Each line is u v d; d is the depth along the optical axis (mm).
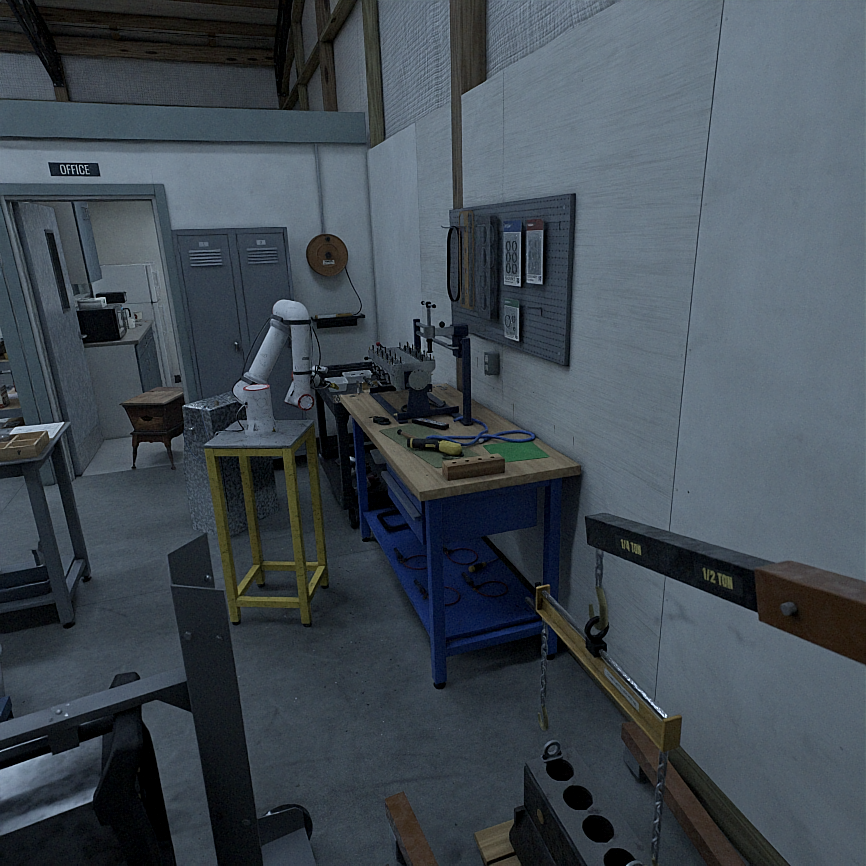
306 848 1752
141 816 1187
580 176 2135
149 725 2384
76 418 5006
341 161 4804
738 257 1540
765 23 1398
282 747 2253
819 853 1559
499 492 2332
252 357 4554
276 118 4547
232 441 2717
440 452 2523
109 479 4866
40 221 4764
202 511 3869
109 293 6579
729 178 1538
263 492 4039
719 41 1524
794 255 1394
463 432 2776
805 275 1375
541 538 2781
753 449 1572
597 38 1960
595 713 2354
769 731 1652
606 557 2288
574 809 1670
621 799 2006
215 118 4428
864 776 1409
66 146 4239
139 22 8019
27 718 1200
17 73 8262
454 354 2873
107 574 3474
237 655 2754
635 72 1813
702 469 1752
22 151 4174
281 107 9211
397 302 4549
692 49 1602
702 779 1945
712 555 990
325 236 4793
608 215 2013
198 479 3797
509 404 2919
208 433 3629
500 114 2637
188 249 4222
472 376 3321
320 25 5952
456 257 3269
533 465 2358
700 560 1009
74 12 7807
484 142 2818
